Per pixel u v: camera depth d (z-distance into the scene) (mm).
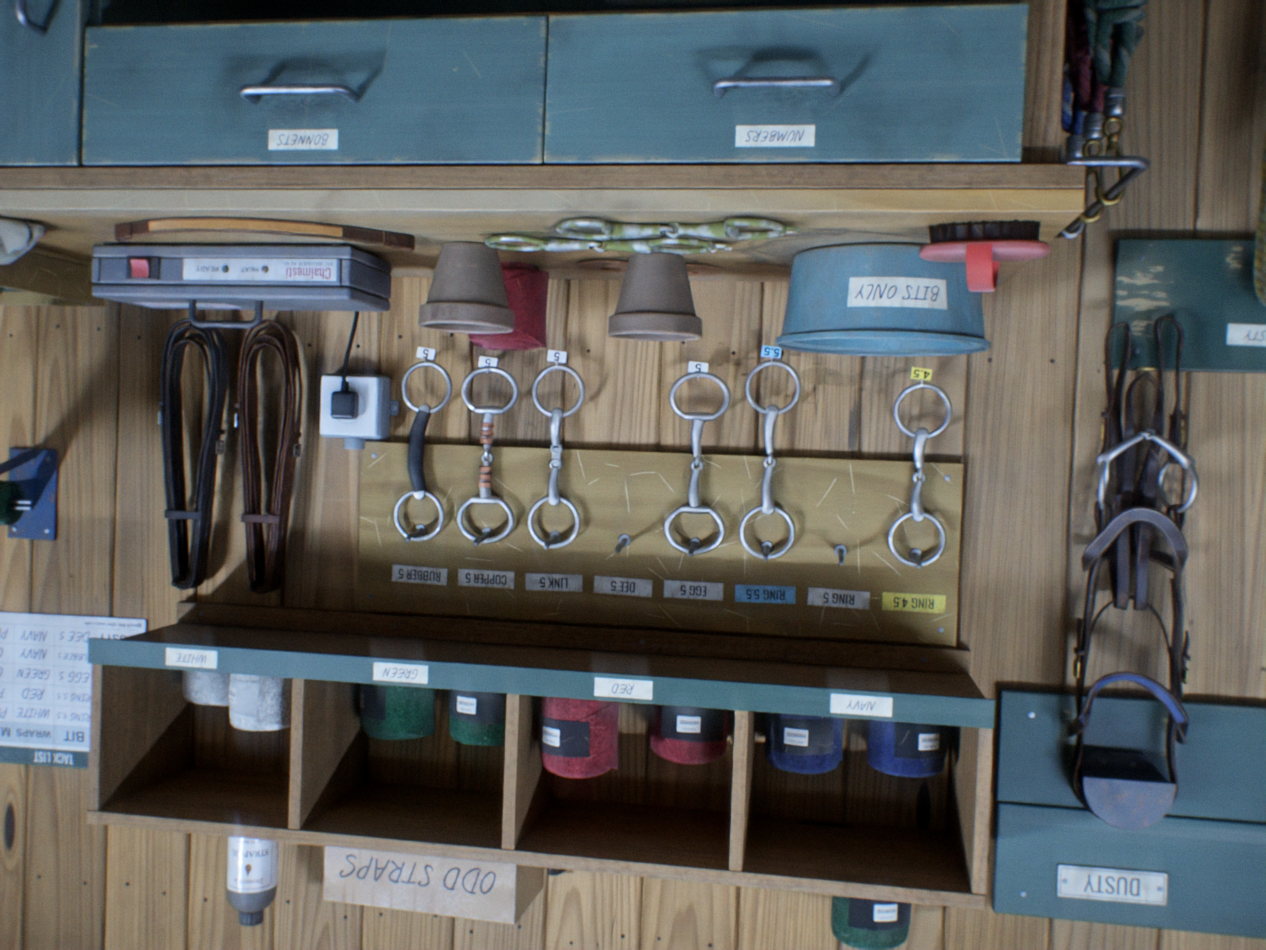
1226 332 1544
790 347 1480
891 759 1539
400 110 1228
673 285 1419
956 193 1136
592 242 1346
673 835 1573
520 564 1710
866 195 1150
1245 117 1555
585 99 1196
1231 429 1565
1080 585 1601
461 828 1570
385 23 1229
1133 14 1256
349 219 1291
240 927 1815
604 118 1193
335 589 1779
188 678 1705
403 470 1736
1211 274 1546
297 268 1454
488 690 1488
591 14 1194
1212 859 1560
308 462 1782
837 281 1323
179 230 1311
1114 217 1584
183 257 1486
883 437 1640
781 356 1661
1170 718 1539
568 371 1677
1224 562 1570
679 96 1180
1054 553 1606
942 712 1397
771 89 1165
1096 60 1282
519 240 1329
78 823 1857
